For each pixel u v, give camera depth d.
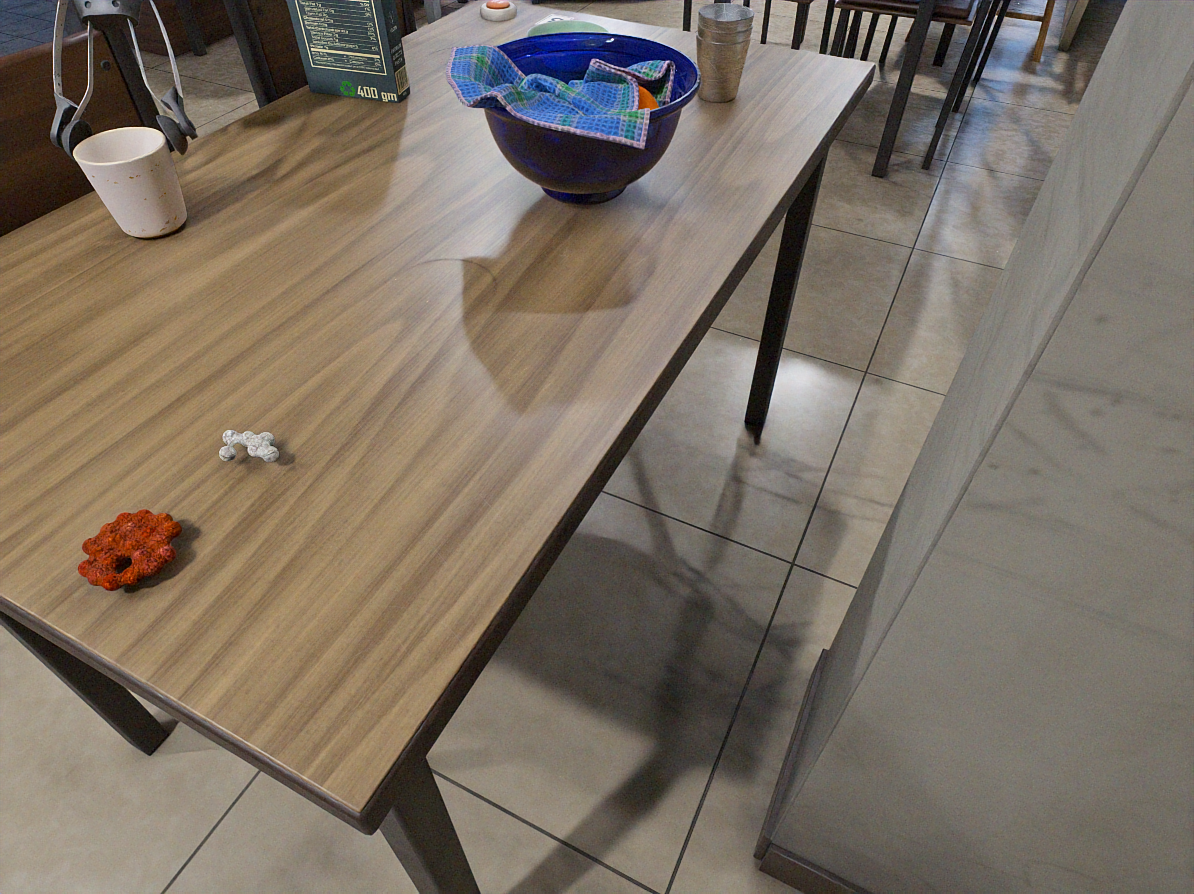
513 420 0.589
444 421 0.588
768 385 1.524
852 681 0.677
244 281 0.720
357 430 0.581
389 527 0.516
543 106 0.722
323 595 0.478
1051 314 0.381
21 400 0.603
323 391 0.612
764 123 0.974
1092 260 0.348
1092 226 0.359
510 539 0.509
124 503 0.530
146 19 3.032
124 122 0.889
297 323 0.675
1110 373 0.375
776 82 1.070
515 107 0.676
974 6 2.215
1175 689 0.490
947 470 0.556
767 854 0.970
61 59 0.809
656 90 0.813
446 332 0.667
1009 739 0.602
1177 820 0.574
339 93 1.027
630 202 0.829
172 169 0.750
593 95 0.751
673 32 1.214
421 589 0.481
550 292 0.710
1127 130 0.359
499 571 0.491
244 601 0.475
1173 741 0.522
